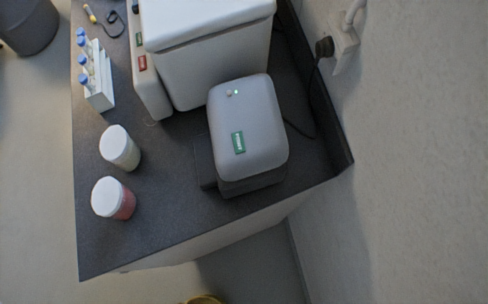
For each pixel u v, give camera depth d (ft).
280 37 2.384
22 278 4.439
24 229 4.708
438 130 1.003
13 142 5.265
